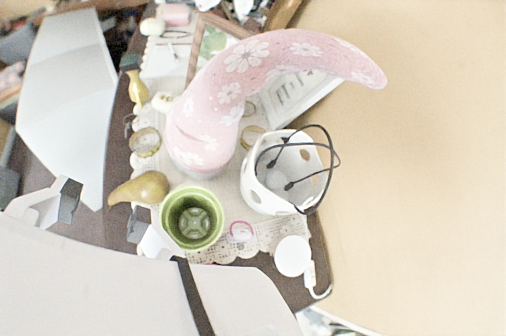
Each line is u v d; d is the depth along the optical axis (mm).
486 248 75
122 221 268
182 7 435
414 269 178
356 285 298
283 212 298
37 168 752
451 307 105
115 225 262
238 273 88
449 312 105
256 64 114
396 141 196
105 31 769
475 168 91
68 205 55
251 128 382
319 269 347
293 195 344
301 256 293
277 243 292
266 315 72
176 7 428
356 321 290
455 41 64
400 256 205
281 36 93
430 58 106
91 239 810
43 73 246
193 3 520
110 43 889
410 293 179
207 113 168
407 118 170
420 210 173
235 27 214
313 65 100
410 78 145
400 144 191
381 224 241
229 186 343
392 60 159
